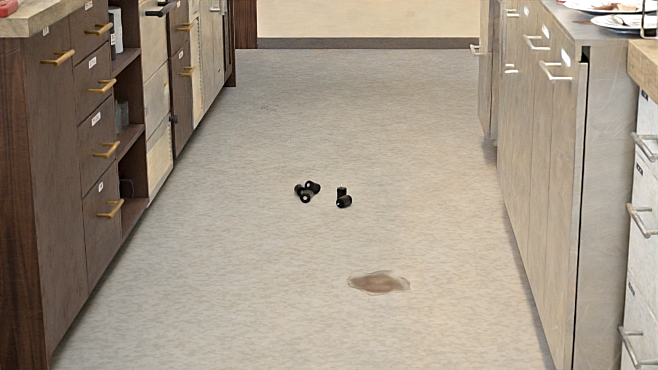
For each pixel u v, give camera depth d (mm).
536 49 2741
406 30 7022
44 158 2738
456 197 4240
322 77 6283
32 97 2643
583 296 2453
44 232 2742
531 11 3090
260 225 3961
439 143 4960
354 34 7044
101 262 3291
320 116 5440
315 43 7068
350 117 5416
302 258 3656
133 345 3052
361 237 3837
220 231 3906
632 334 2241
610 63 2313
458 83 6106
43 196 2732
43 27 2606
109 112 3376
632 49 2256
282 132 5162
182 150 4889
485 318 3199
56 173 2838
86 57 3127
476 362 2938
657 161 2131
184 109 4622
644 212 2236
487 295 3355
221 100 5776
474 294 3363
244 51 7029
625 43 2300
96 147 3227
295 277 3502
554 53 2659
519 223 3342
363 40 7049
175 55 4420
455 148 4881
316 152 4841
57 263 2851
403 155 4785
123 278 3507
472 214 4053
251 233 3884
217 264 3612
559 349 2557
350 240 3810
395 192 4304
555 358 2617
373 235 3855
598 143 2359
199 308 3283
